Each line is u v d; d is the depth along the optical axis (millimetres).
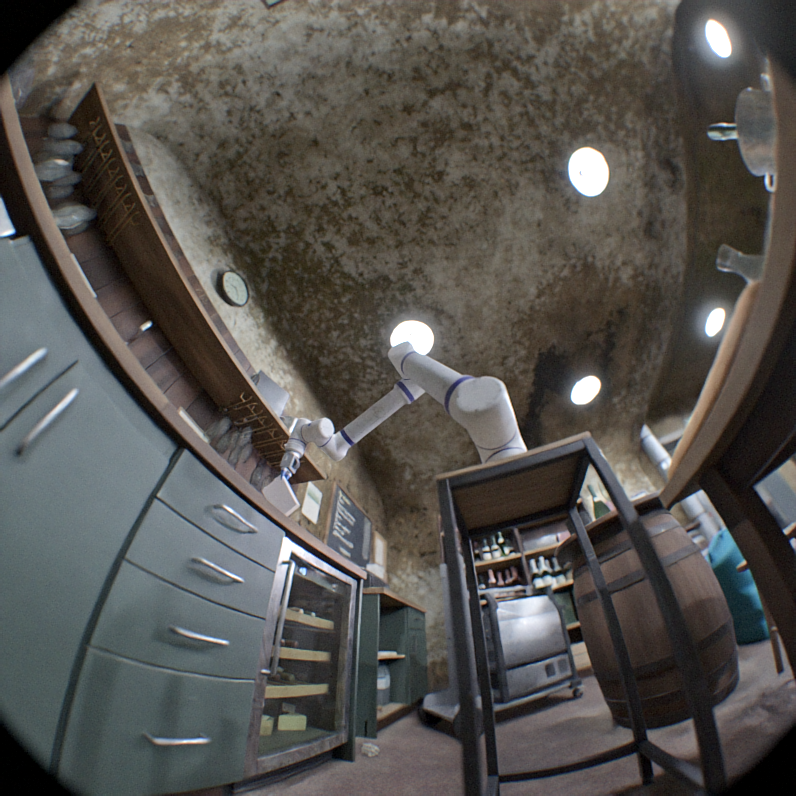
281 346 2129
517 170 1457
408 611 1703
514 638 1185
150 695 190
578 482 657
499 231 1818
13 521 127
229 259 1588
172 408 496
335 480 2378
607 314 2220
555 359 2580
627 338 2352
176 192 1067
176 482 472
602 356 2507
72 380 278
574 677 965
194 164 1126
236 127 1013
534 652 1115
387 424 3073
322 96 989
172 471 470
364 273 2064
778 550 156
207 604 421
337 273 2056
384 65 865
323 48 700
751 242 1242
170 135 853
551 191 1542
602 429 2856
